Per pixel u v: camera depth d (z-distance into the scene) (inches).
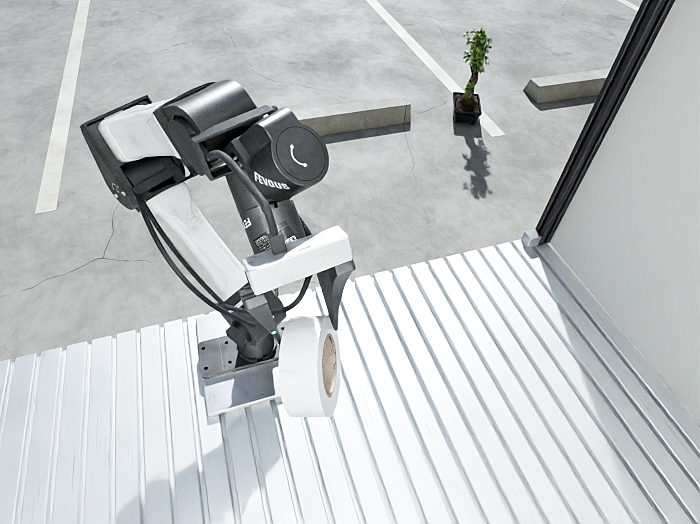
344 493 25.62
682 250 27.69
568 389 30.38
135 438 27.21
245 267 14.35
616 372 31.35
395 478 26.26
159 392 29.21
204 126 15.98
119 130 21.10
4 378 29.41
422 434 28.03
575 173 33.40
